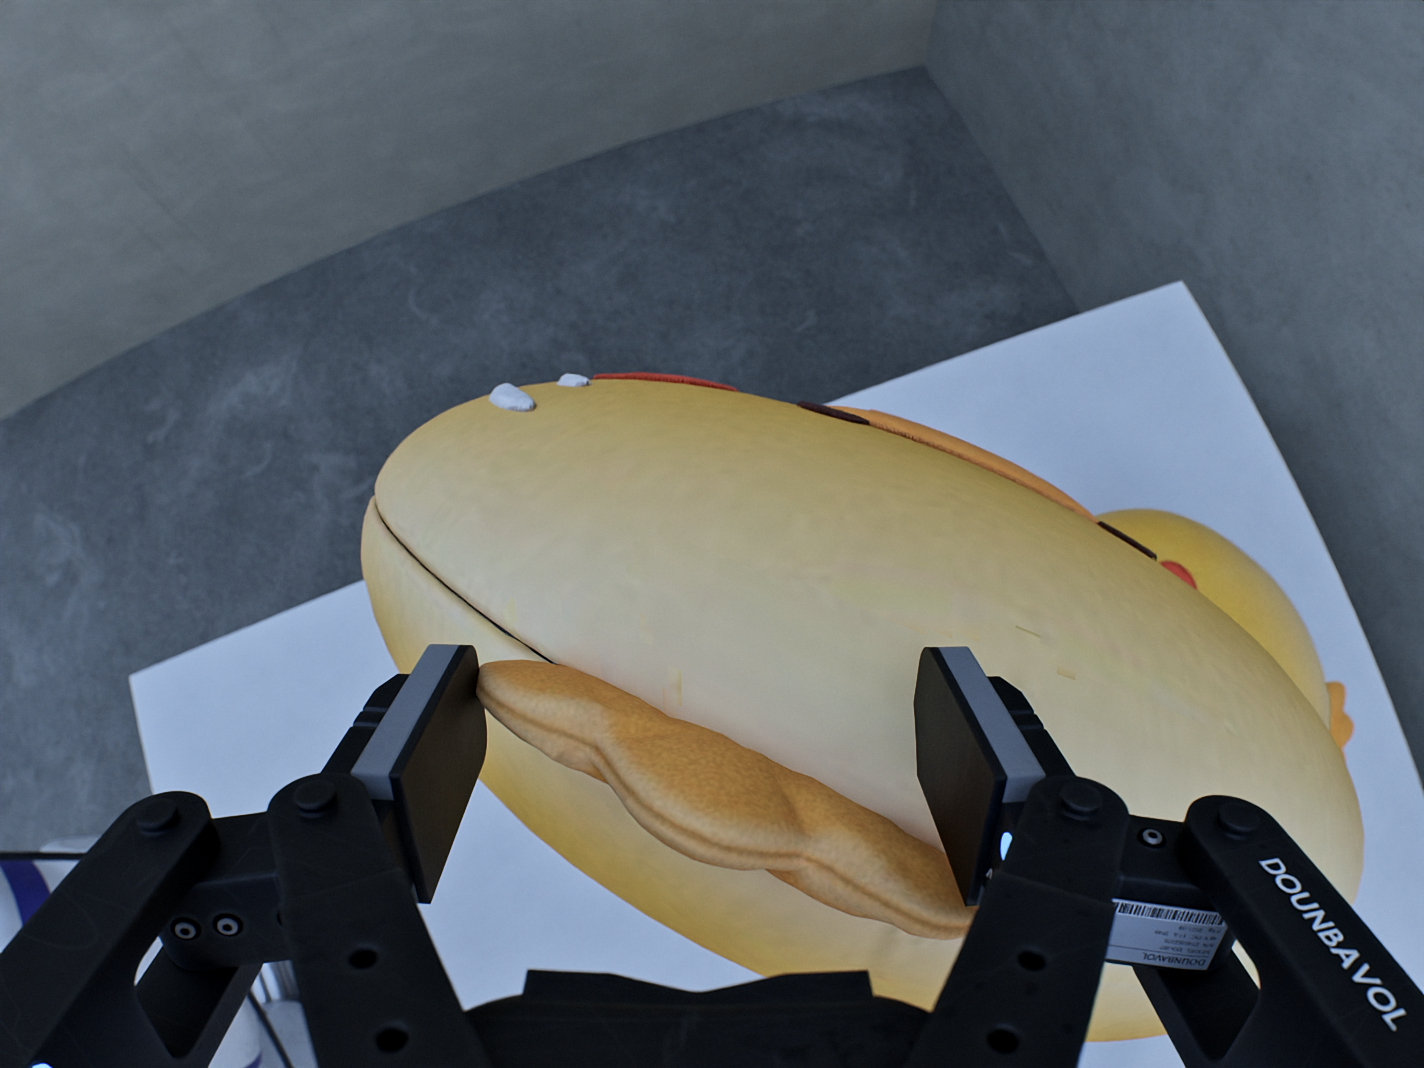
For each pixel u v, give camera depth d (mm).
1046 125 1534
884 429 245
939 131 1853
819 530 156
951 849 108
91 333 1698
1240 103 1012
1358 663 728
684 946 700
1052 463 799
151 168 1367
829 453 183
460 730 118
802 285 1753
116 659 1611
